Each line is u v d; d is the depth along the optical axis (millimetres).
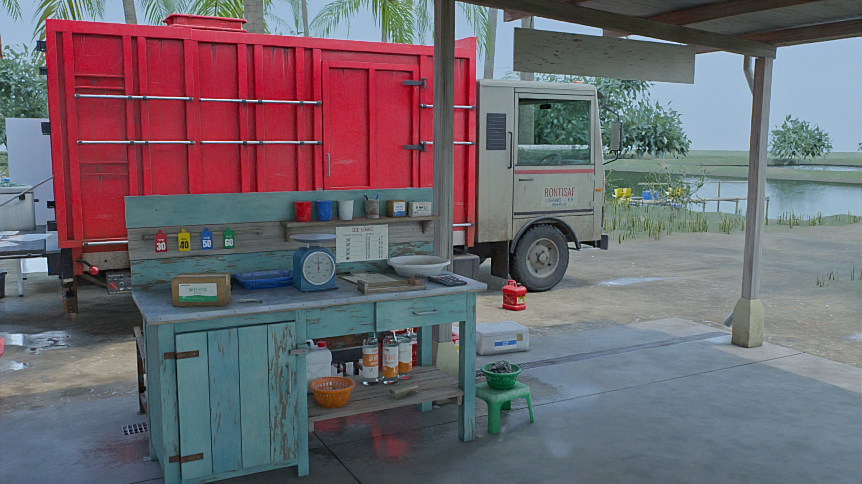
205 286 3148
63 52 5144
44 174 7210
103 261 5531
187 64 5503
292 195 3767
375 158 6404
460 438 3798
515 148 7206
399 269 3858
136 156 5456
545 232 7511
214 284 3150
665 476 3381
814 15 4814
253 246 3705
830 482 3315
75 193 5255
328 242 3886
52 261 5329
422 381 3888
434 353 4301
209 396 3123
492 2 4212
